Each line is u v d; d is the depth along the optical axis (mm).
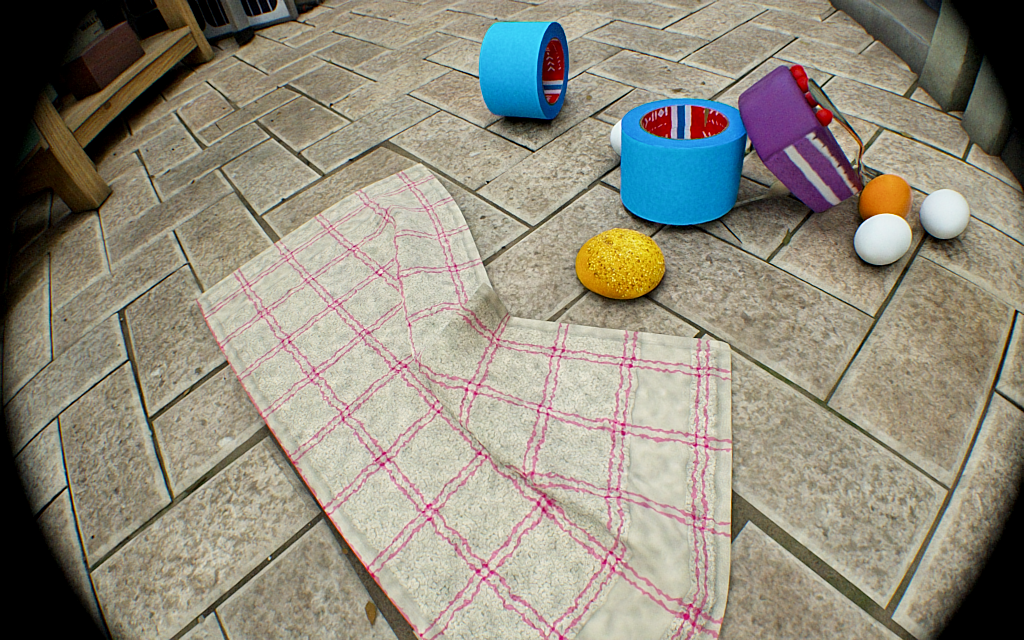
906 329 333
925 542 245
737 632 234
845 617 227
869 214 384
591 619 246
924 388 302
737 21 741
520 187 516
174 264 529
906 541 245
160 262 536
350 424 348
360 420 349
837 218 418
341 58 883
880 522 255
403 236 447
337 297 438
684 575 240
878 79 572
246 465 344
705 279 395
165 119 862
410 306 396
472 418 318
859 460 281
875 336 337
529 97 538
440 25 915
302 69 882
